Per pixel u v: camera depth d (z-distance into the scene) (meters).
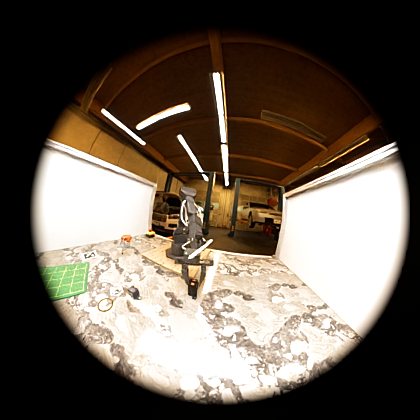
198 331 0.104
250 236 5.702
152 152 3.710
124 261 0.262
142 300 0.138
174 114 1.453
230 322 0.142
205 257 0.542
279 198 5.029
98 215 0.261
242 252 2.817
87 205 0.176
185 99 1.288
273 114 1.214
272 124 1.866
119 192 0.414
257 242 4.275
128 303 0.101
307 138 1.697
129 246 0.402
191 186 9.065
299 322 0.086
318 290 0.164
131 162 2.904
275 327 0.101
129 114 1.068
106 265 0.168
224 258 0.591
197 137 3.269
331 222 0.205
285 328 0.087
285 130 1.840
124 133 1.596
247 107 1.544
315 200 0.313
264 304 0.201
